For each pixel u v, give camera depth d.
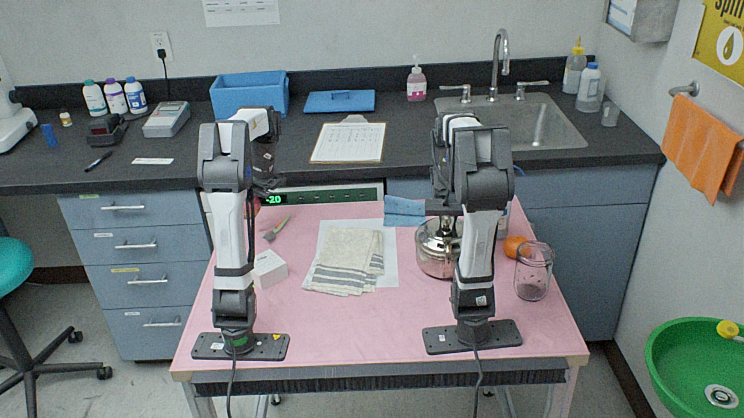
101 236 1.830
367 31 2.105
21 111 2.080
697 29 1.303
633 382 1.960
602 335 2.089
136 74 2.188
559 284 1.954
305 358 1.135
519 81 2.186
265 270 1.316
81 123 2.093
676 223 1.638
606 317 2.040
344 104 2.050
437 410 1.998
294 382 1.107
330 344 1.165
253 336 1.151
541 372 1.095
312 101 2.093
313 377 1.096
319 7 2.057
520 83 2.027
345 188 1.735
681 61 1.571
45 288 2.713
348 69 2.156
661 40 1.625
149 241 1.843
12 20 2.074
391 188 1.741
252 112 1.197
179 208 1.775
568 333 1.155
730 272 1.399
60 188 1.703
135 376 2.208
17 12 2.059
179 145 1.879
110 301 1.982
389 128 1.905
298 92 2.204
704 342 1.179
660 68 1.685
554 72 2.168
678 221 1.627
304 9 2.061
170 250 1.863
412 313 1.230
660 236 1.733
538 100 2.041
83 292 2.671
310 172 1.680
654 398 1.822
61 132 2.029
